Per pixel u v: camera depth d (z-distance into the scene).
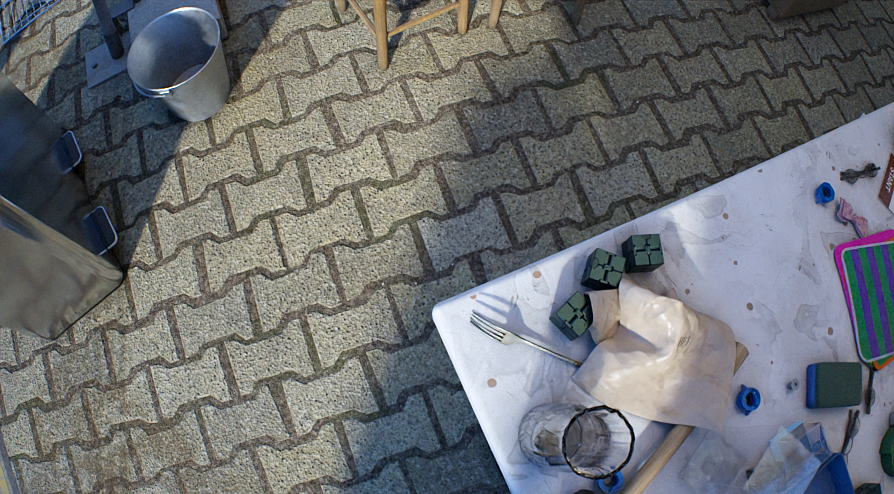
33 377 1.360
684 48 1.711
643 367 0.652
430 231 1.512
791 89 1.697
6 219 0.905
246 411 1.376
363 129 1.583
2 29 1.685
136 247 1.474
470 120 1.600
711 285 0.731
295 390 1.396
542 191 1.553
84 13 1.691
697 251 0.743
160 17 1.383
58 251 1.115
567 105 1.625
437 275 1.486
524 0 1.727
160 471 1.323
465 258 1.500
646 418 0.684
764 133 1.640
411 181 1.547
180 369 1.394
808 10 1.731
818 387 0.666
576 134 1.602
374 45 1.657
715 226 0.753
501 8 1.711
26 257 1.034
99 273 1.315
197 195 1.518
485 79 1.640
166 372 1.390
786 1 1.651
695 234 0.749
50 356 1.380
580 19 1.714
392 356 1.427
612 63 1.675
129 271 1.455
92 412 1.349
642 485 0.627
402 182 1.547
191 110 1.491
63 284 1.223
